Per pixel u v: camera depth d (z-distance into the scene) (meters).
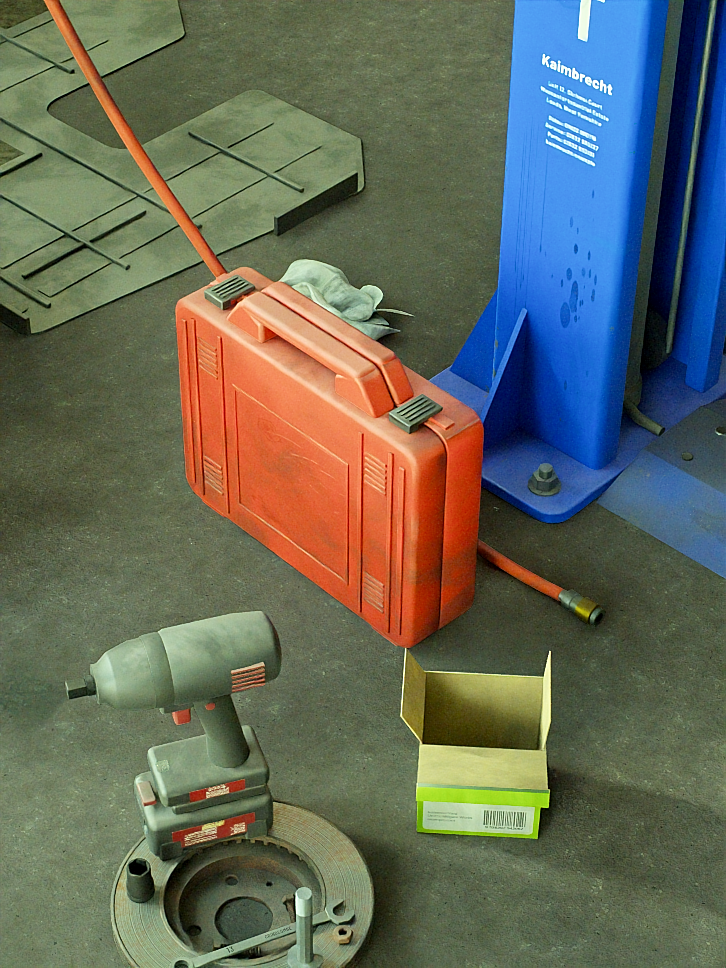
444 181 3.074
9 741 2.217
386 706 2.262
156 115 3.211
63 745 2.214
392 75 3.312
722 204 2.482
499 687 2.126
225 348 2.304
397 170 3.096
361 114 3.219
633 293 2.396
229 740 1.998
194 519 2.493
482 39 3.406
